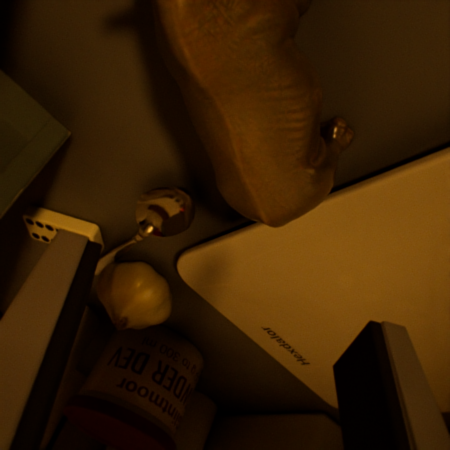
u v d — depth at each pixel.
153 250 0.310
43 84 0.237
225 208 0.259
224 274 0.269
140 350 0.367
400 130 0.191
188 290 0.331
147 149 0.246
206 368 0.413
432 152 0.193
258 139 0.146
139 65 0.210
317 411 0.402
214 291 0.285
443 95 0.175
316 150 0.160
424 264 0.213
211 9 0.123
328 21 0.170
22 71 0.236
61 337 0.056
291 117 0.145
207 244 0.258
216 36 0.126
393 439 0.062
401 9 0.159
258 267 0.255
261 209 0.160
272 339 0.303
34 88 0.241
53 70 0.229
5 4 0.210
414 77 0.174
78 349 0.389
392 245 0.211
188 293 0.334
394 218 0.200
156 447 0.357
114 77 0.220
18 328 0.054
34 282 0.059
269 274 0.256
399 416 0.064
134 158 0.254
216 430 0.463
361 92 0.185
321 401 0.386
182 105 0.218
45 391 0.050
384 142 0.197
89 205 0.298
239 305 0.287
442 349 0.253
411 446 0.061
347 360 0.078
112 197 0.285
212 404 0.457
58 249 0.064
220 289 0.282
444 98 0.176
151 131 0.236
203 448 0.446
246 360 0.378
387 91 0.181
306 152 0.154
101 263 0.339
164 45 0.131
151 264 0.323
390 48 0.169
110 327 0.419
